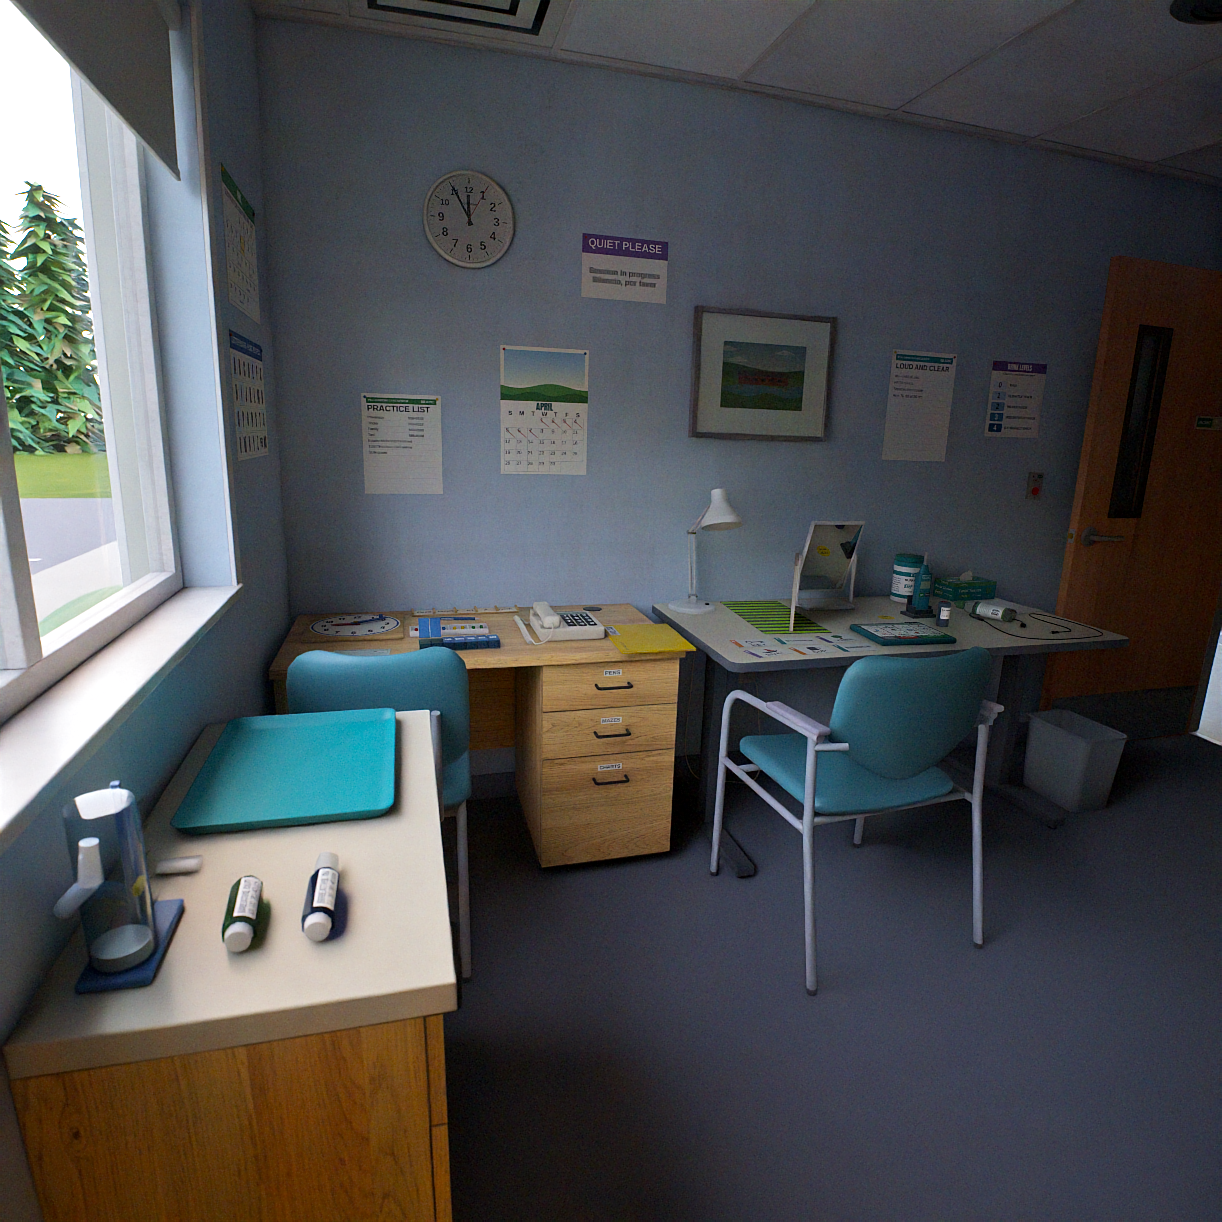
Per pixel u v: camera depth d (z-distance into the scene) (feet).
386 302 7.622
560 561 8.776
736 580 9.471
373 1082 2.534
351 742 4.391
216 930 2.731
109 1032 2.242
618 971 6.308
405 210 7.470
